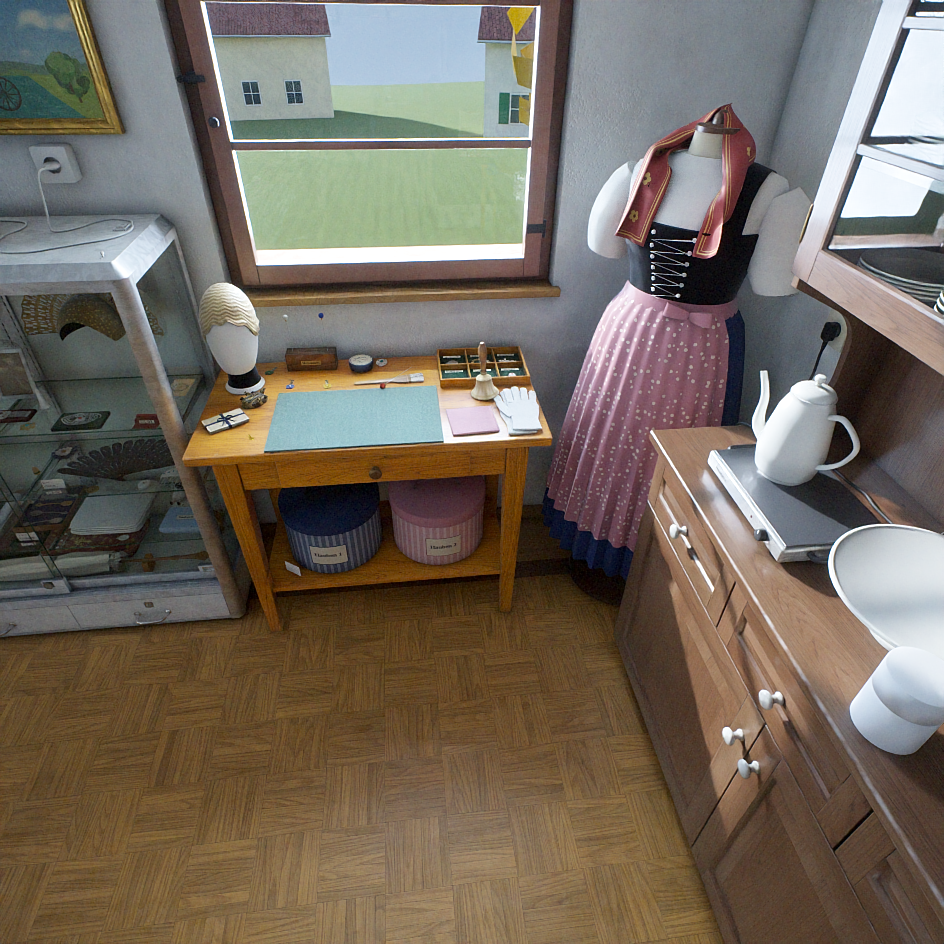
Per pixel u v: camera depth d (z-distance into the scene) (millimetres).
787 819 1033
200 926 1377
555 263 1839
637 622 1683
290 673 1893
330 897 1425
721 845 1268
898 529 1043
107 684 1855
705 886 1357
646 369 1562
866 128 968
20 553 1974
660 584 1505
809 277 1121
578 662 1938
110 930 1369
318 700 1822
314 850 1502
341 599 2128
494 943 1359
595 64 1531
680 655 1414
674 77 1569
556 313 1941
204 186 1621
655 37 1510
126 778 1634
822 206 1075
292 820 1556
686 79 1575
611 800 1605
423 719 1778
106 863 1474
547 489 2137
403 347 1952
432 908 1410
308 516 1855
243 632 2013
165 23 1408
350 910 1405
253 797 1600
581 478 1824
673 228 1391
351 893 1431
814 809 951
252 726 1755
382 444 1558
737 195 1290
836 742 860
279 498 1920
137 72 1432
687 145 1449
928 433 1219
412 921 1390
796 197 1306
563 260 1836
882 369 1326
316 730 1748
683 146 1447
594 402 1716
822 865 940
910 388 1256
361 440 1569
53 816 1557
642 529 1598
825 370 1549
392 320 1891
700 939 1370
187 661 1923
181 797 1597
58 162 1491
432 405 1708
